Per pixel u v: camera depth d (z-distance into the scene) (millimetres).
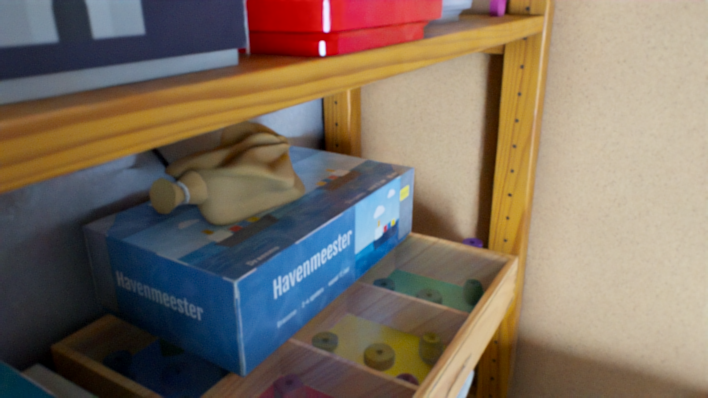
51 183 471
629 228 651
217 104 191
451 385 446
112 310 485
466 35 392
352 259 529
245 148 498
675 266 637
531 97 627
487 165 721
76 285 509
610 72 608
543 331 755
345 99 763
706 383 660
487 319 516
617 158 633
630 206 642
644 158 618
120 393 413
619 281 677
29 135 136
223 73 203
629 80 601
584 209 672
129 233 453
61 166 145
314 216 487
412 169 614
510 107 643
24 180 137
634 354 697
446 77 712
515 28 498
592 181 656
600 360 724
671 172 608
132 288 455
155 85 179
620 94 610
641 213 638
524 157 654
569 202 679
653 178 619
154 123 169
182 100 177
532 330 764
